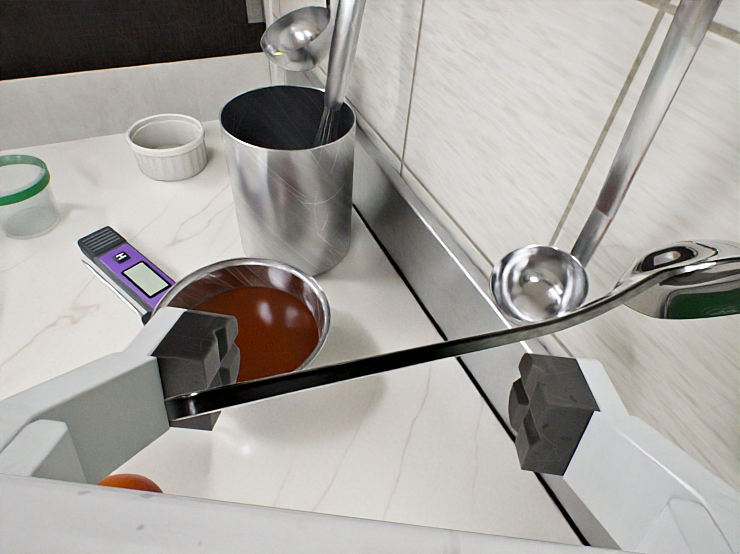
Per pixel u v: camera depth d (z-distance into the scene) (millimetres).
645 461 73
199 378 83
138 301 436
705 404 239
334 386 403
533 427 89
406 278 493
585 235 240
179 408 62
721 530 61
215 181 587
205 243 510
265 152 376
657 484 71
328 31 470
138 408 81
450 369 424
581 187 273
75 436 73
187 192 567
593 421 81
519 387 99
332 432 374
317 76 621
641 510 75
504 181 334
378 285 488
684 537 60
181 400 61
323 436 371
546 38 266
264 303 417
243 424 373
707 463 247
